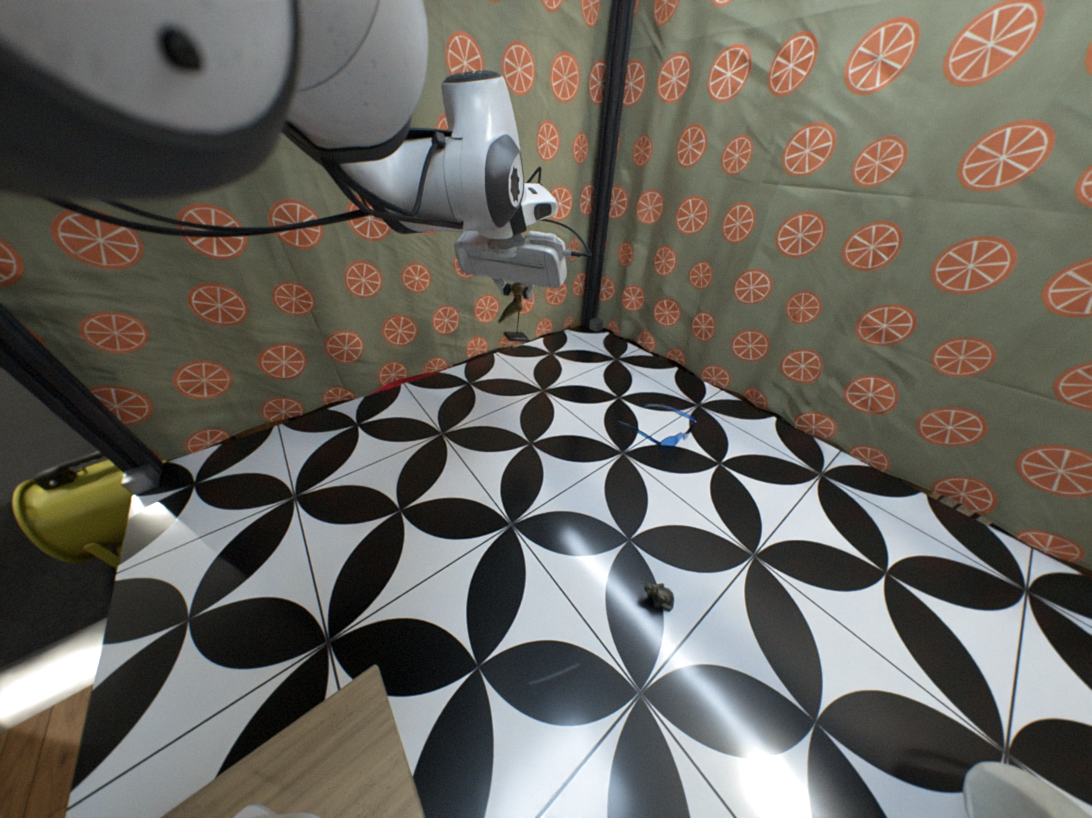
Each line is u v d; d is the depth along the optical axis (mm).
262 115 80
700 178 850
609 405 923
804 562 587
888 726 422
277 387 795
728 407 930
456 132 367
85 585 1304
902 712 433
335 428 821
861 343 708
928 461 700
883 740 412
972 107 512
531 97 811
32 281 511
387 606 514
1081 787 386
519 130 834
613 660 468
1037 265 511
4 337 495
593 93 915
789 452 799
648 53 836
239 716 413
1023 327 543
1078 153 461
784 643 490
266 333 729
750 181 767
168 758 384
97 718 408
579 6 779
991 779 386
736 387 983
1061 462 570
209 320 670
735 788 378
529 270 577
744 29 686
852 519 658
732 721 421
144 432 682
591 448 791
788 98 665
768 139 714
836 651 484
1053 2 435
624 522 639
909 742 411
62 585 1302
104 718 408
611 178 1014
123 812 353
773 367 868
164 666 449
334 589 531
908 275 621
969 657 482
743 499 688
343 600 519
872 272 664
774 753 400
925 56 527
